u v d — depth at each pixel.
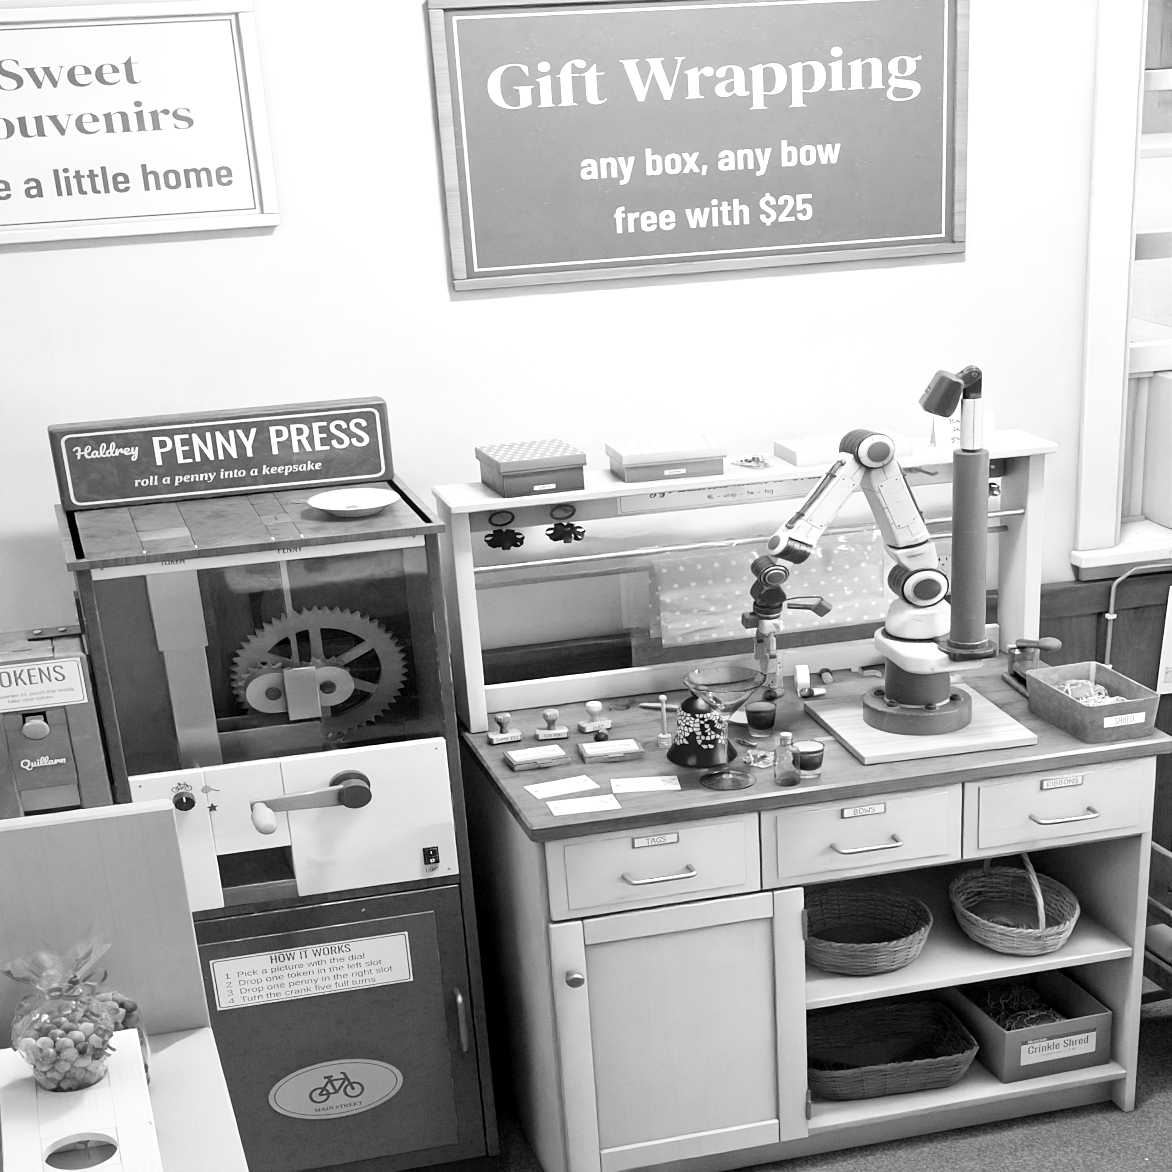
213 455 3.124
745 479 3.301
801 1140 3.477
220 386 3.244
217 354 3.223
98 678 2.907
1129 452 3.890
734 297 3.408
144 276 3.145
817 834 3.153
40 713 2.994
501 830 3.292
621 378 3.414
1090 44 3.391
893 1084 3.480
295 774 3.048
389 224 3.210
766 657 3.206
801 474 3.324
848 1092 3.472
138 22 2.989
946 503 3.670
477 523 3.343
